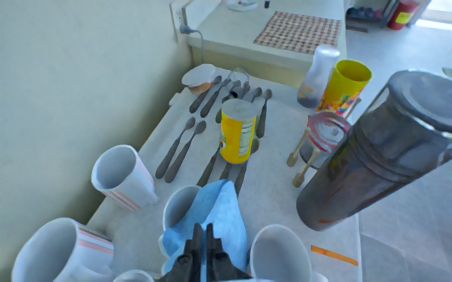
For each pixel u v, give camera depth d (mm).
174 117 491
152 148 435
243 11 749
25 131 293
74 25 320
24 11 258
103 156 313
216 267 105
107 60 396
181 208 310
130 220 342
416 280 957
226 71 604
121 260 306
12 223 307
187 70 733
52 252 270
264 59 587
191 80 491
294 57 548
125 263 303
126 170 369
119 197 297
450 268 981
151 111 582
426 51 2177
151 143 444
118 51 416
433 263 996
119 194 290
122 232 331
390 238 1071
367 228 1105
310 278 207
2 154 274
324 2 782
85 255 246
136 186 288
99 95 399
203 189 265
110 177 337
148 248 315
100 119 416
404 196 1207
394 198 1202
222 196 227
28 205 323
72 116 356
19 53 264
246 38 623
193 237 132
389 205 1178
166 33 556
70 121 355
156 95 586
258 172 391
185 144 414
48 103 313
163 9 518
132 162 360
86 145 399
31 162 311
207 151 426
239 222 233
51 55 300
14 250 320
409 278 962
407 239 1065
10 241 311
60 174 362
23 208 317
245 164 380
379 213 1152
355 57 2151
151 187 358
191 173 394
